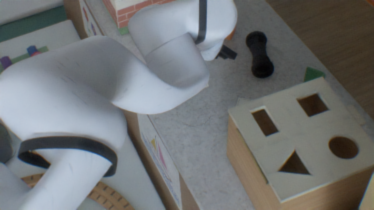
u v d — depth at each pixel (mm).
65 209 526
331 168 799
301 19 2346
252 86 1077
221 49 984
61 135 528
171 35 772
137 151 1331
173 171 1019
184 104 1053
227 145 945
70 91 550
